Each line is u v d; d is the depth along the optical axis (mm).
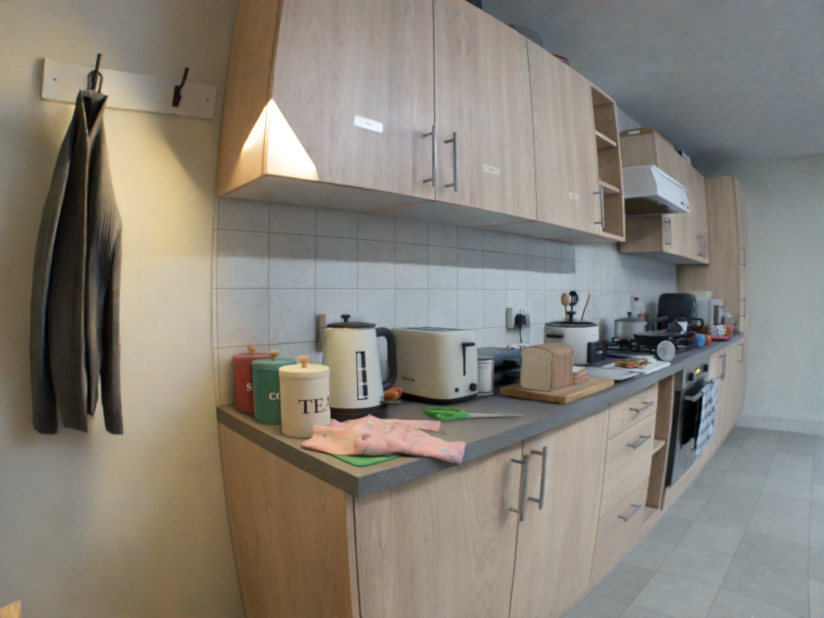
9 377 836
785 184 3436
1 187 813
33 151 853
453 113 1366
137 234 1056
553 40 2130
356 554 812
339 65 1087
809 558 1666
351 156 1125
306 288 1396
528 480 1180
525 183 1619
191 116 1116
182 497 1133
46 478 883
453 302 1825
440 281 1775
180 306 1143
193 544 1143
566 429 1302
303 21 1007
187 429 1154
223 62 1175
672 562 1820
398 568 881
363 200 1314
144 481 1061
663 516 2303
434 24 1307
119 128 996
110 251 880
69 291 828
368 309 1554
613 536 1631
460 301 1852
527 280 2158
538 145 1679
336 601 837
